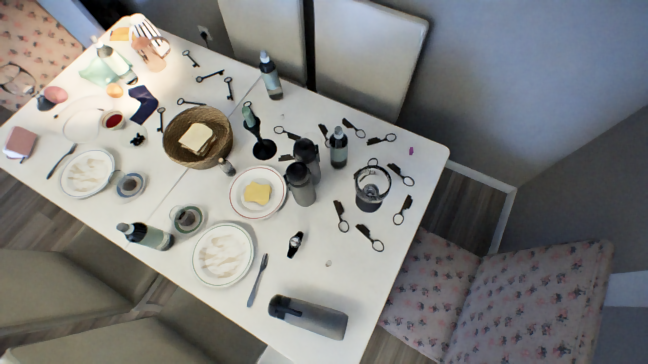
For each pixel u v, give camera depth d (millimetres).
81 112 1209
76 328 1588
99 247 1280
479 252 1648
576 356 621
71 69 1308
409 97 1517
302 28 1328
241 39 1541
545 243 1179
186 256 953
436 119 1556
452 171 1851
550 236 1168
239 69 1262
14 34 1318
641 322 856
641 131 954
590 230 967
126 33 1359
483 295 1034
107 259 1259
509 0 929
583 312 657
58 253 1274
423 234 1243
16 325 783
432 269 1180
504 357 789
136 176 1069
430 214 1748
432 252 1210
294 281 907
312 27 1438
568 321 670
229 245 956
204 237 955
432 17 1099
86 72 1278
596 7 838
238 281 915
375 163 1054
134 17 1243
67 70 1306
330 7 1151
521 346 755
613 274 803
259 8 1322
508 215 1649
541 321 739
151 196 1044
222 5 1414
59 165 1112
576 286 703
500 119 1346
